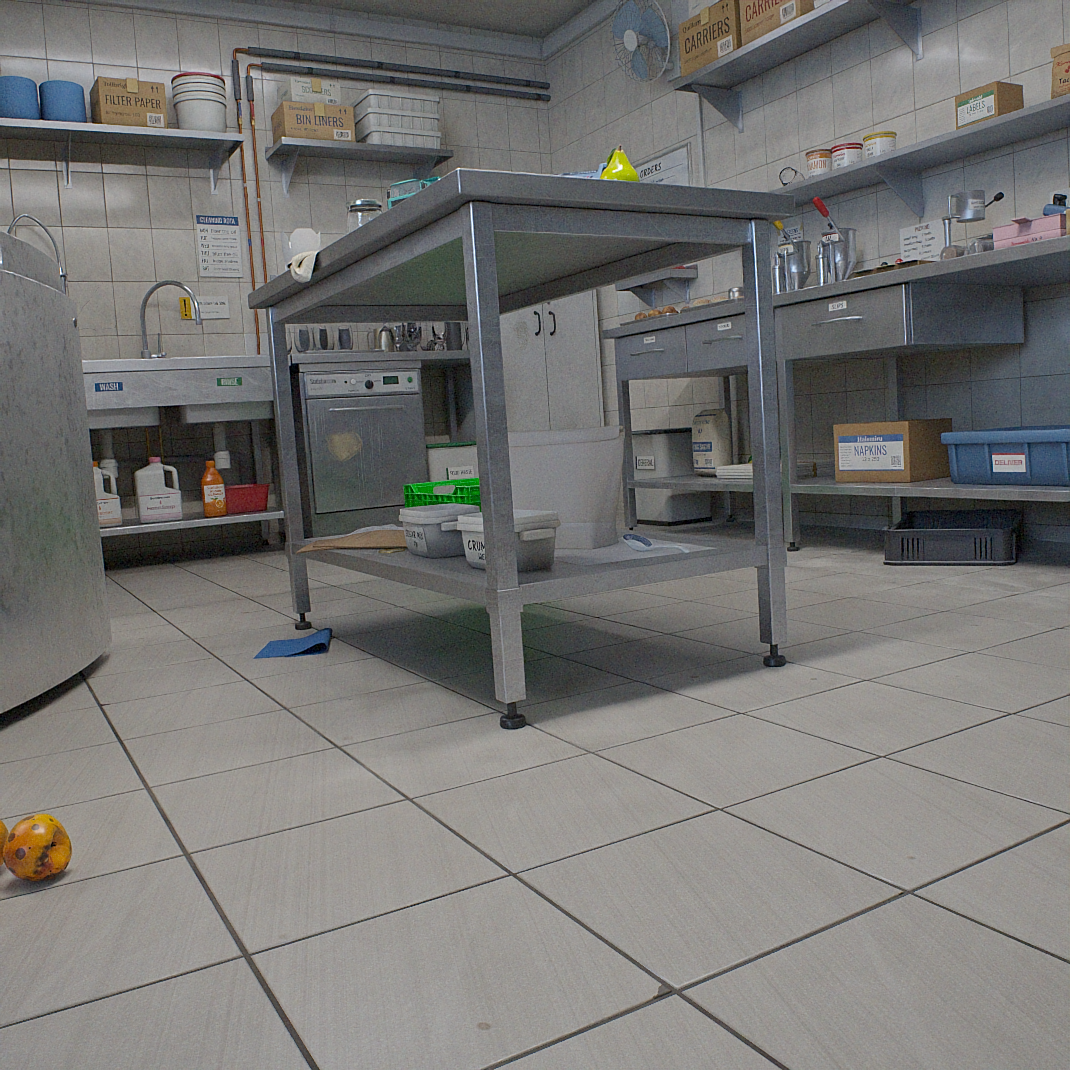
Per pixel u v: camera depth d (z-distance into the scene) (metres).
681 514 4.741
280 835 1.286
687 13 4.704
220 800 1.428
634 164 5.194
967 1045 0.765
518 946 0.969
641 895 1.058
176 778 1.537
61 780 1.559
